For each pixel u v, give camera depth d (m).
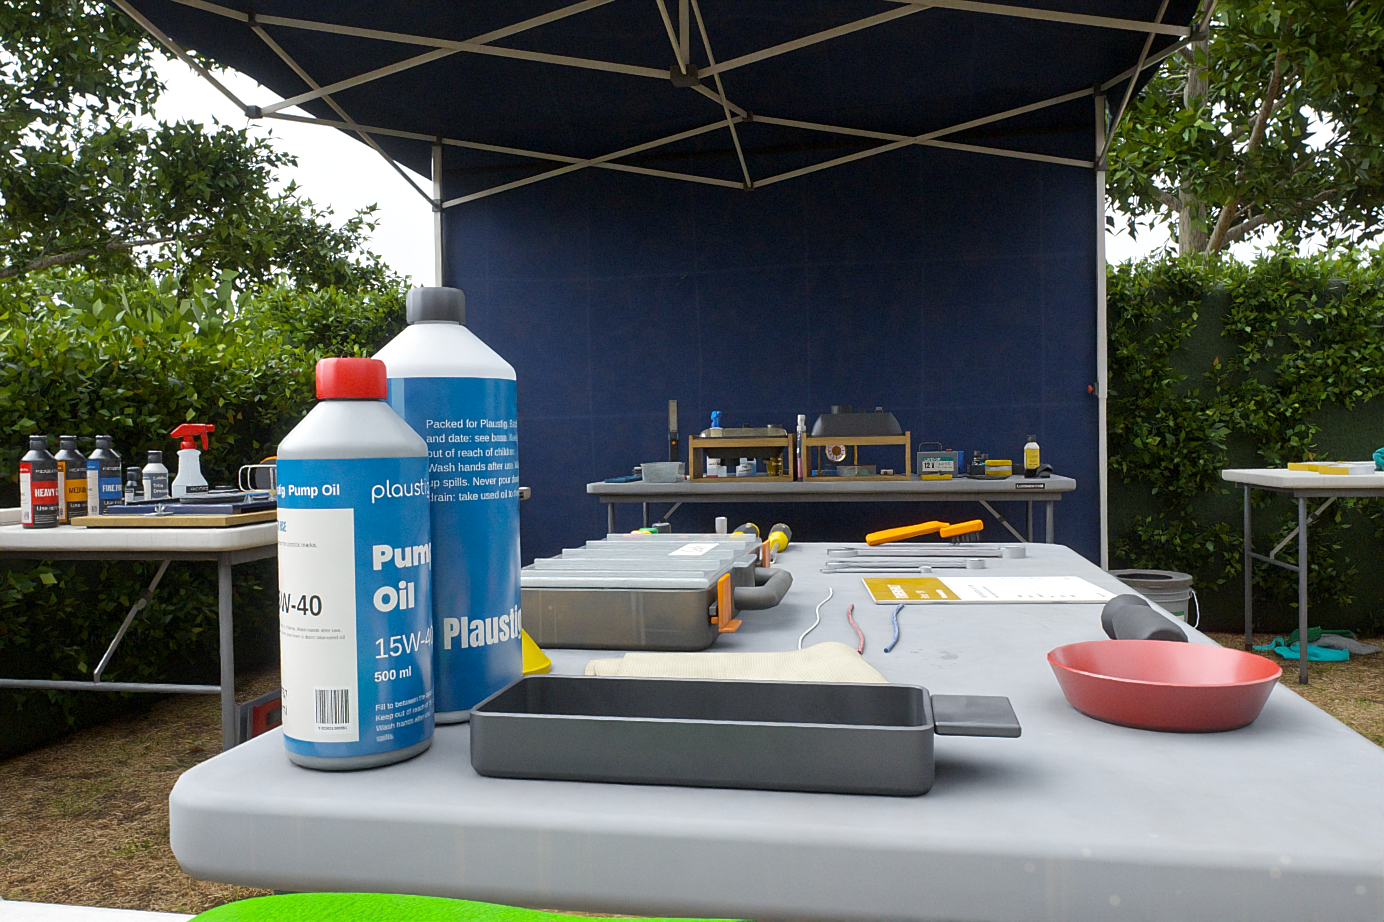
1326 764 0.459
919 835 0.388
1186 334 4.682
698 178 4.766
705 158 4.784
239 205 17.379
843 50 4.241
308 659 0.469
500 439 0.561
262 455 4.088
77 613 3.293
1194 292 4.669
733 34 4.277
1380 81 12.151
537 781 0.455
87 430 3.178
